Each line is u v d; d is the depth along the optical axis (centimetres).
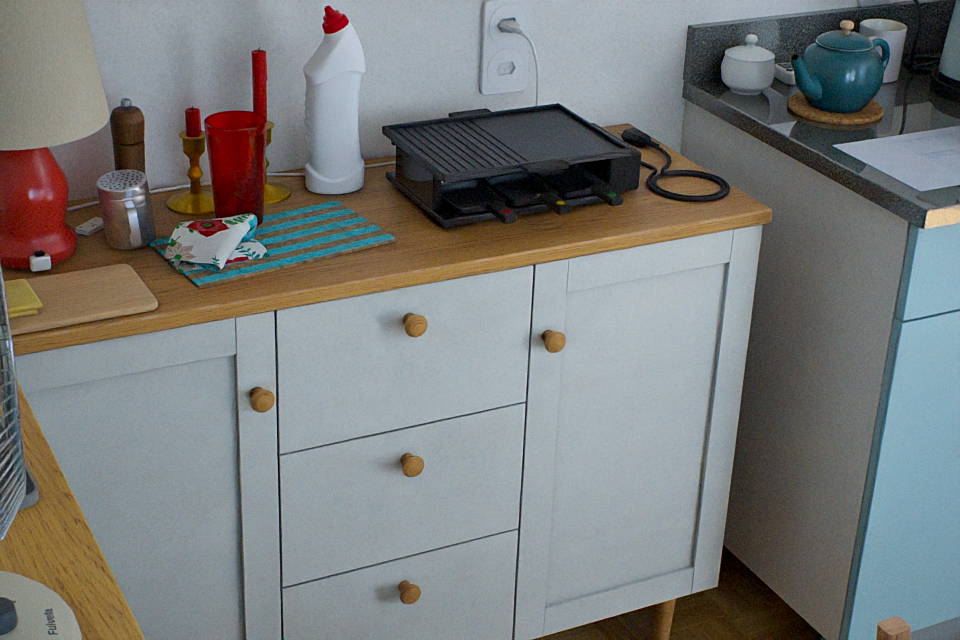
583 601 263.6
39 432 128.0
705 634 289.8
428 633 250.9
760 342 276.2
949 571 273.1
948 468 261.5
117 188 225.3
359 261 222.7
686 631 290.4
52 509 118.2
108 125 238.0
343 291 216.7
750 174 270.5
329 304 217.5
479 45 260.9
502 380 236.6
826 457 264.7
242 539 227.3
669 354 250.6
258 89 235.4
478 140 242.7
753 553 289.4
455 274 223.9
